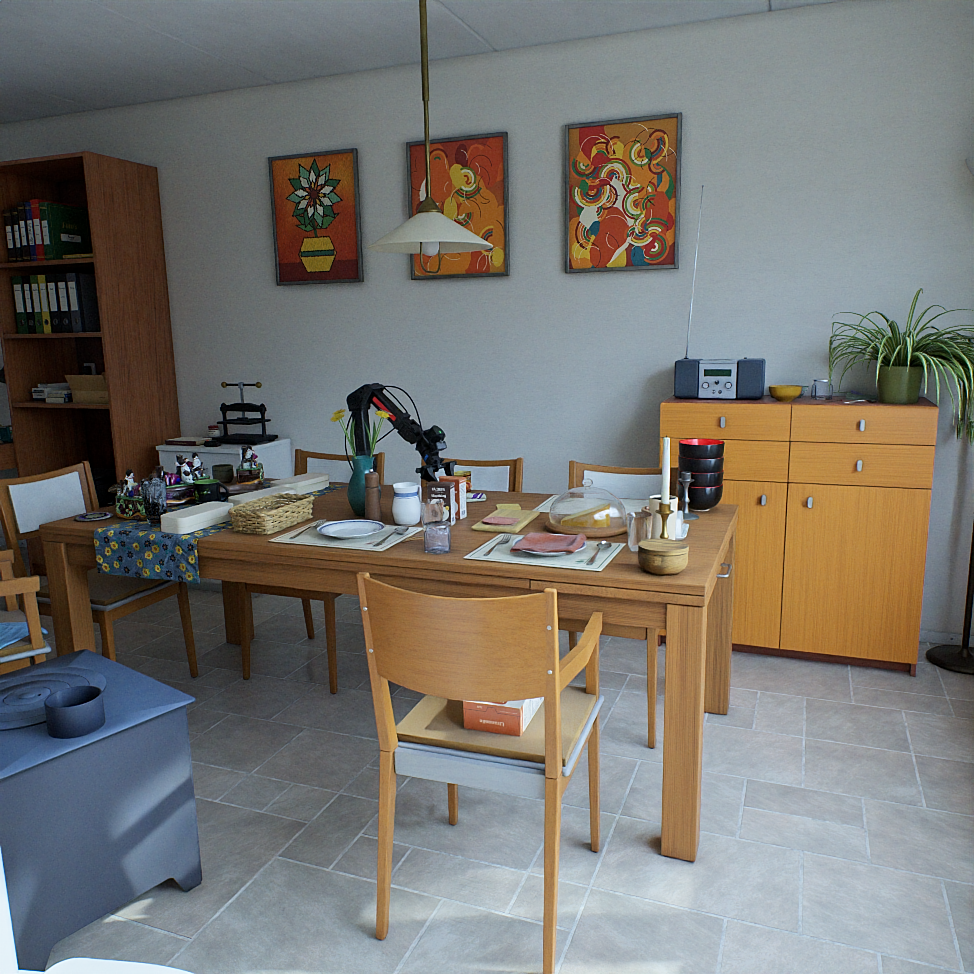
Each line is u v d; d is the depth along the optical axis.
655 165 3.643
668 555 2.078
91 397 4.512
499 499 3.075
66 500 3.324
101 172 4.268
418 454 4.364
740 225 3.594
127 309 4.476
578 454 4.048
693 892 2.059
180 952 1.894
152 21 3.382
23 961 1.784
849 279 3.480
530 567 2.200
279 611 4.182
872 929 1.922
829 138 3.411
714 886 2.079
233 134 4.413
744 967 1.817
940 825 2.311
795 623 3.379
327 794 2.525
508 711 1.902
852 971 1.799
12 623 2.719
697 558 2.254
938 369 3.422
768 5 3.360
